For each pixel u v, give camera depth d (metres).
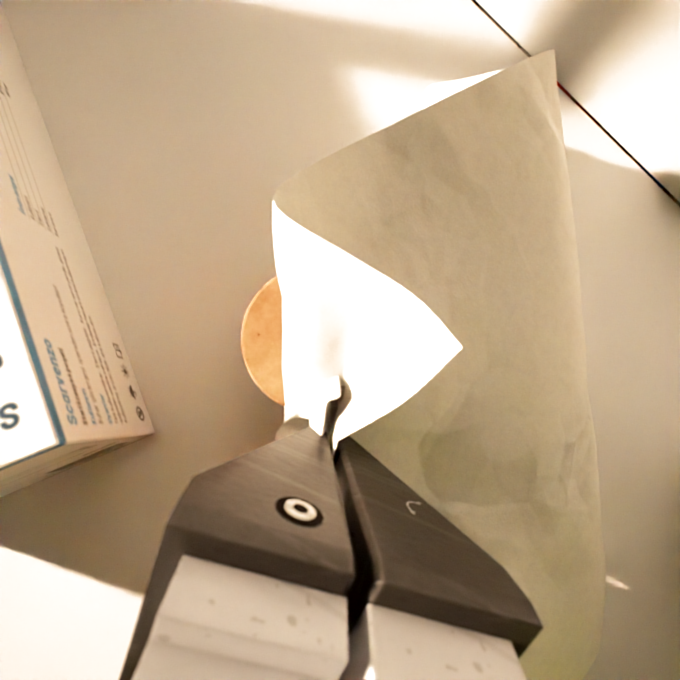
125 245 0.207
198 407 0.196
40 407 0.120
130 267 0.205
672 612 0.198
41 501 0.184
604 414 0.212
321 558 0.053
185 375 0.198
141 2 0.231
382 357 0.097
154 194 0.213
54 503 0.184
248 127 0.223
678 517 0.206
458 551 0.068
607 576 0.198
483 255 0.131
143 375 0.197
